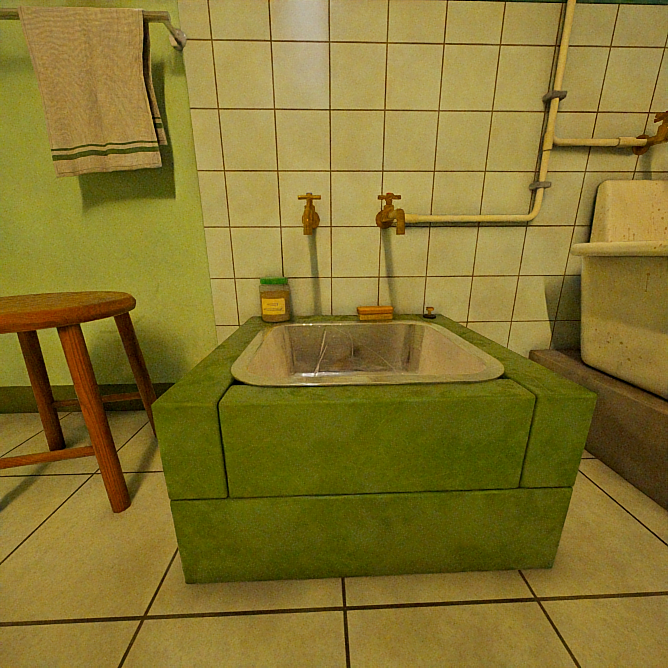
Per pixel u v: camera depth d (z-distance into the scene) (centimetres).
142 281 87.8
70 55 65.4
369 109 77.6
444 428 40.3
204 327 92.2
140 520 57.9
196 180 81.0
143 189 81.2
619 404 68.1
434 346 72.0
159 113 76.5
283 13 71.5
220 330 92.2
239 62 73.8
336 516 43.7
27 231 83.0
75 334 52.6
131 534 55.0
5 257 84.6
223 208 82.8
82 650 38.9
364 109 77.5
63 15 63.7
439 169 82.1
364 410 39.1
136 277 87.4
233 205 82.7
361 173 81.6
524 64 76.1
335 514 43.6
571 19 71.8
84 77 66.9
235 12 71.1
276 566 45.9
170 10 70.9
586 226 87.7
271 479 41.5
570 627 40.9
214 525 43.3
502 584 46.3
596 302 76.0
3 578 47.6
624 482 66.6
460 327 75.7
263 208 83.1
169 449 39.6
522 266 90.2
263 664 37.4
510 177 83.3
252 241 85.4
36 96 74.5
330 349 79.8
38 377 71.2
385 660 37.7
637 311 66.2
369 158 80.7
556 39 74.9
